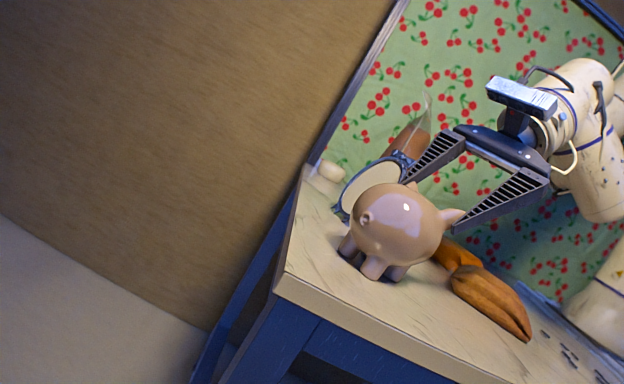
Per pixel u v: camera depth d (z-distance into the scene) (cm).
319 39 110.5
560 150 50.2
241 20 109.8
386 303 34.0
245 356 32.0
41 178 122.3
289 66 112.5
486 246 106.8
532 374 36.0
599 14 88.6
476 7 92.5
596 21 91.5
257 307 130.5
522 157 42.6
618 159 46.1
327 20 109.3
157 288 130.0
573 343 63.5
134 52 112.5
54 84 115.0
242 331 132.8
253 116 116.0
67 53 112.8
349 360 31.9
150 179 121.3
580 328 66.9
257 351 31.9
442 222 39.2
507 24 93.2
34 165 121.3
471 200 103.9
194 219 123.9
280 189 121.0
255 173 120.0
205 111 116.1
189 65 113.1
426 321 35.0
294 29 110.1
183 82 114.2
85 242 127.0
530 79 96.1
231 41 111.2
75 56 113.0
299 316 31.0
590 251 106.6
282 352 31.8
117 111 116.6
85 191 122.8
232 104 115.4
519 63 95.3
